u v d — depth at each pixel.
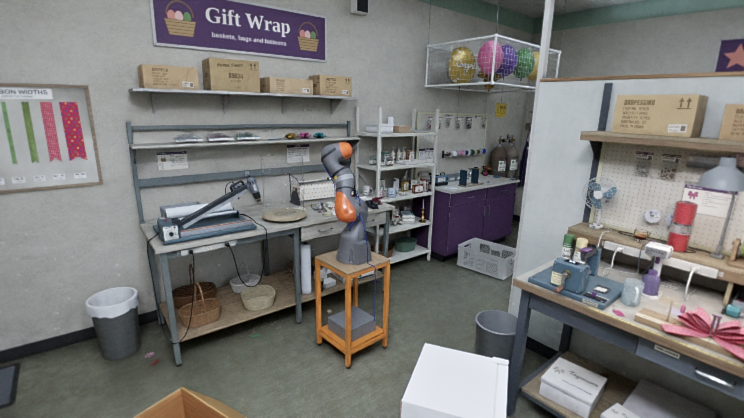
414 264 4.444
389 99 4.188
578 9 5.025
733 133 1.600
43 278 2.586
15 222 2.426
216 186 3.215
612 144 2.178
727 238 1.833
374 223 3.426
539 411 2.253
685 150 1.905
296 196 3.469
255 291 3.168
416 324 3.184
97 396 2.277
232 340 2.900
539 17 5.528
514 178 5.035
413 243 4.454
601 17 4.881
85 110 2.531
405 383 2.481
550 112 2.481
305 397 2.338
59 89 2.418
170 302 2.458
